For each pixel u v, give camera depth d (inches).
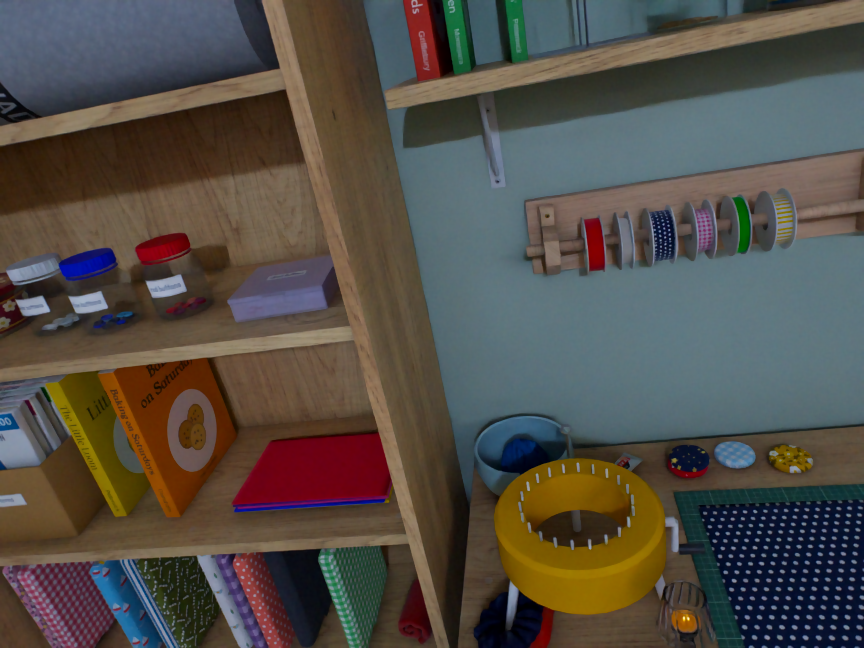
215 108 33.58
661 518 27.04
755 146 32.79
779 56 30.80
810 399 39.08
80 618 41.28
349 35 27.74
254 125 33.76
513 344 39.68
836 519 32.19
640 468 38.74
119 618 38.41
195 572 41.08
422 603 38.49
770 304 36.59
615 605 25.78
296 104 21.46
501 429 40.54
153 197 36.31
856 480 34.56
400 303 31.46
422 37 25.96
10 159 36.24
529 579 26.54
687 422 40.84
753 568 30.42
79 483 35.92
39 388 34.64
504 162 34.61
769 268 35.63
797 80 31.18
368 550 40.08
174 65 25.22
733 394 39.53
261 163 34.67
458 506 41.15
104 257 29.72
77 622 40.99
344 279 24.26
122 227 37.40
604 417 41.38
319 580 40.69
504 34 31.73
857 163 31.95
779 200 30.52
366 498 32.94
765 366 38.41
